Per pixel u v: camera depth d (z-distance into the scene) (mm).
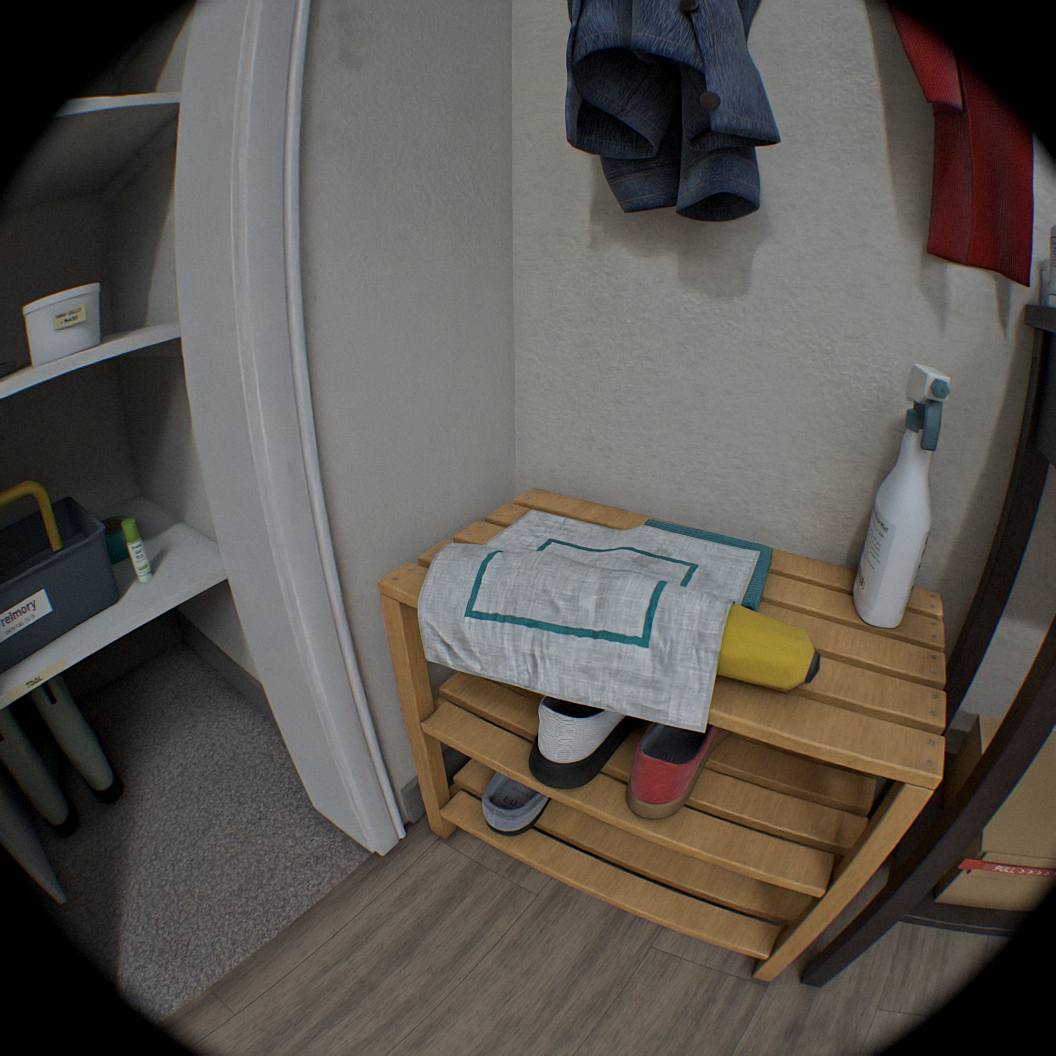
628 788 532
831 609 521
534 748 574
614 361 686
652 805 506
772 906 556
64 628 574
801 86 418
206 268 418
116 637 610
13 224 577
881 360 505
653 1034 465
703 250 569
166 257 647
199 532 864
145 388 834
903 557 448
